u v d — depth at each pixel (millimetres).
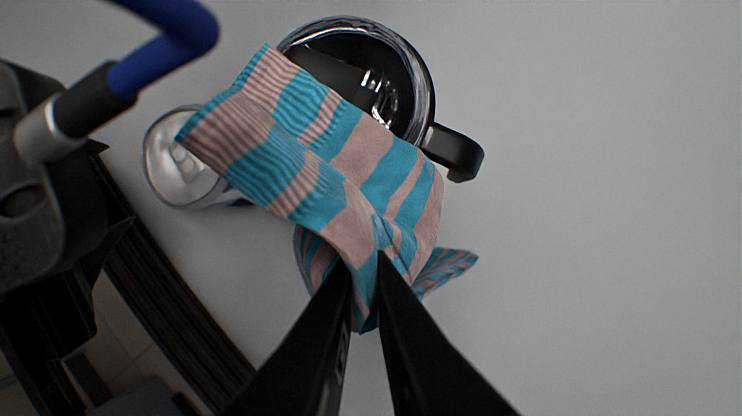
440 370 75
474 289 355
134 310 368
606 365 344
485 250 354
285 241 371
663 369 337
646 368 339
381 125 136
